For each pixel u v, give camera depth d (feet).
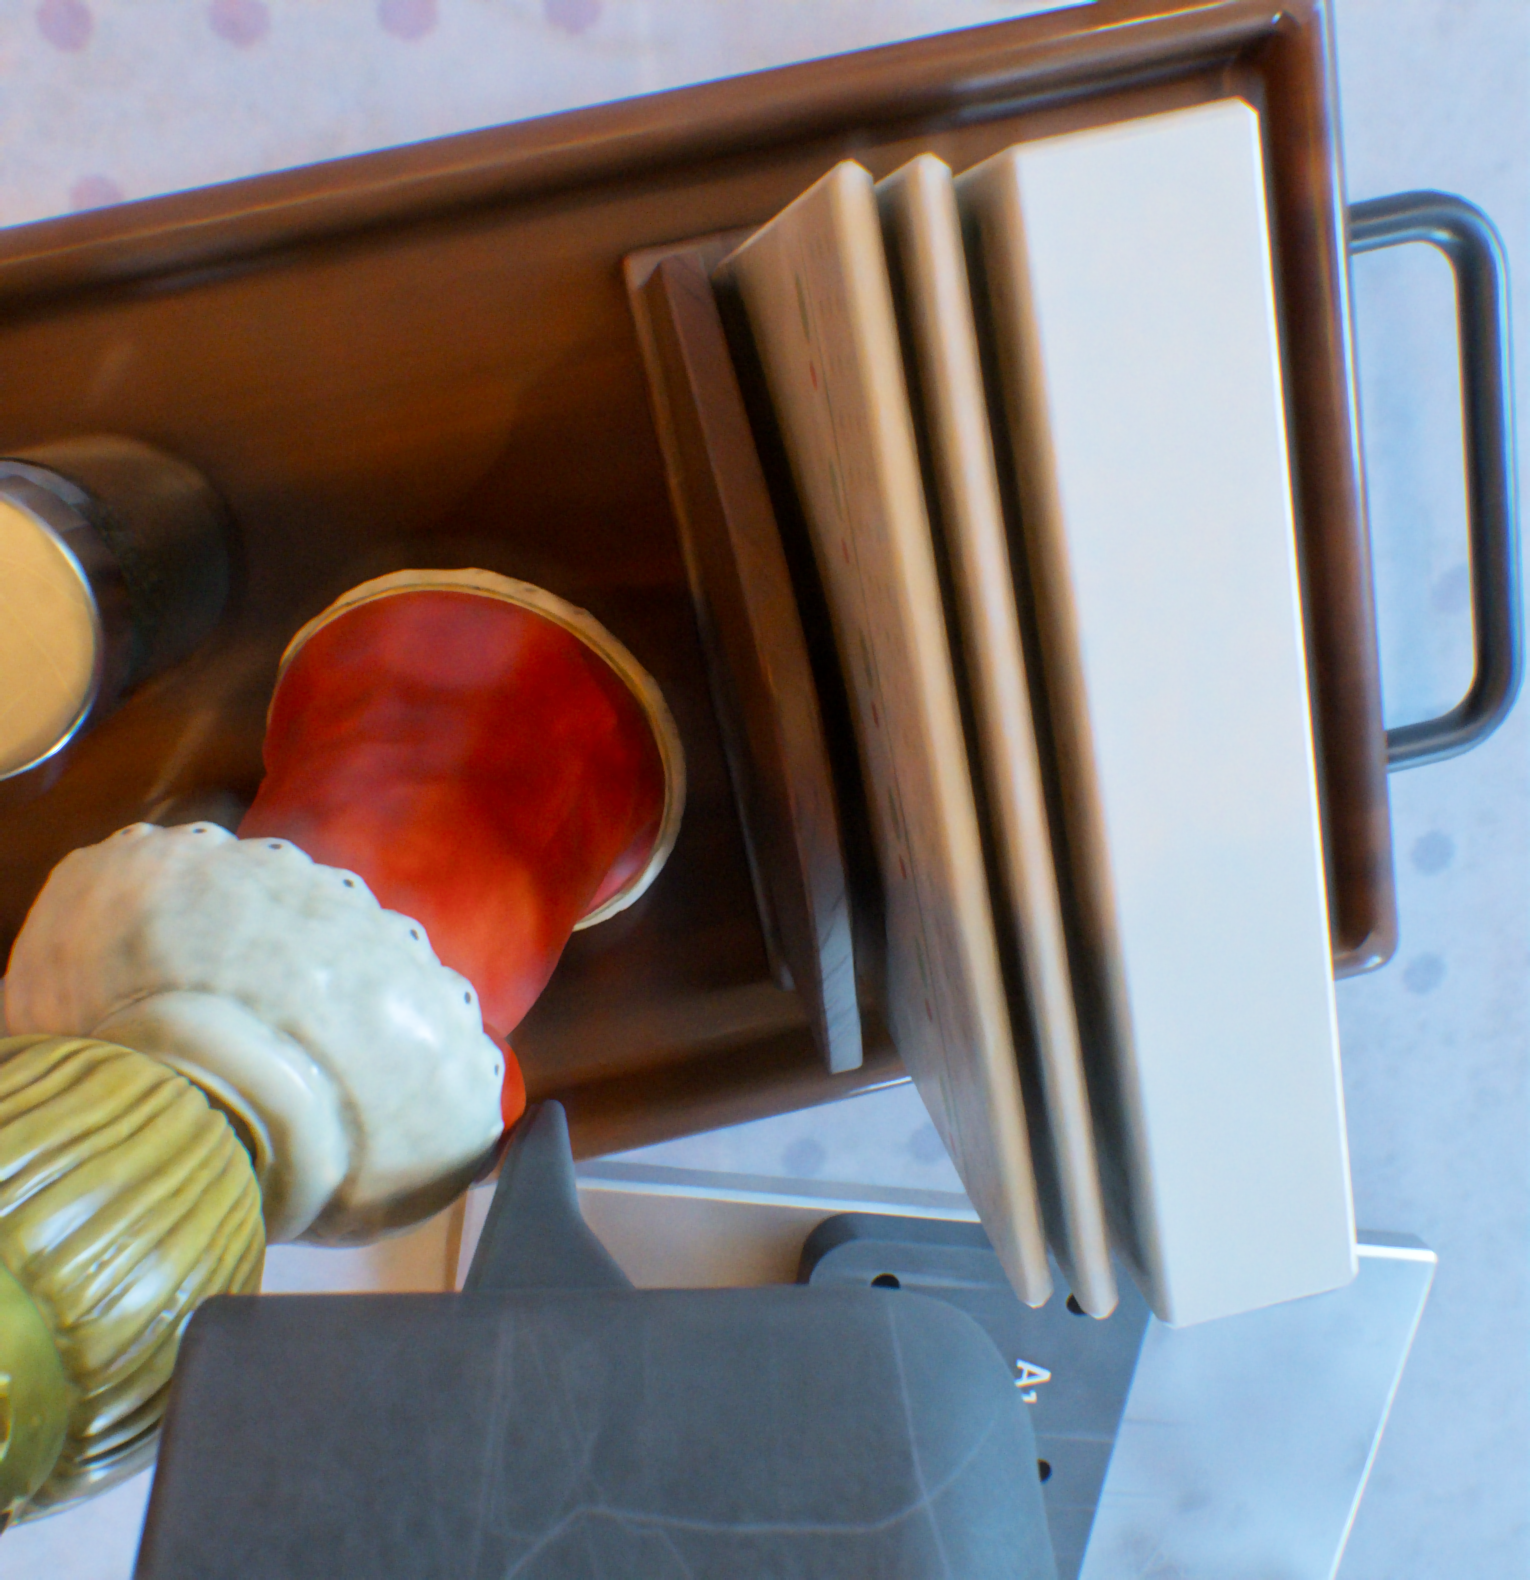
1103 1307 0.496
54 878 0.417
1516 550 0.818
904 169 0.401
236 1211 0.333
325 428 0.770
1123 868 0.439
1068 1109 0.472
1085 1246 0.489
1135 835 0.437
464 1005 0.415
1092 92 0.762
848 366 0.427
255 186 0.686
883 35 0.766
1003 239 0.393
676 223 0.760
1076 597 0.415
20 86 0.730
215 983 0.380
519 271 0.758
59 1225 0.292
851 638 0.543
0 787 0.804
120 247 0.684
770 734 0.588
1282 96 0.731
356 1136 0.397
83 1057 0.328
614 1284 0.301
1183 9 0.705
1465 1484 1.091
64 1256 0.290
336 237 0.735
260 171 0.753
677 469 0.770
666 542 0.806
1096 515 0.408
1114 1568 1.035
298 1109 0.379
